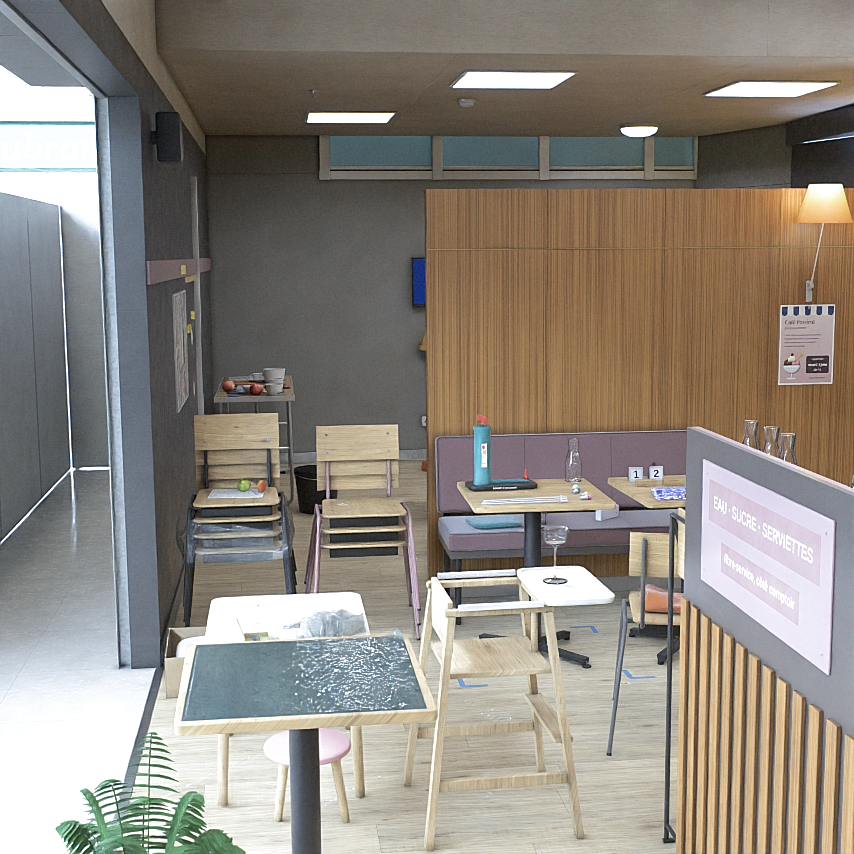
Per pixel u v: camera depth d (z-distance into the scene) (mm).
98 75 4520
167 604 5862
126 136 5131
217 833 2484
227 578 6935
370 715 2846
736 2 6311
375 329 10688
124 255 5193
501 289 6334
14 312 8376
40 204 9414
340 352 10678
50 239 9801
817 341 6574
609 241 6369
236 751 4516
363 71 6781
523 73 6804
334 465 6112
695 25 6301
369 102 8169
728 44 6334
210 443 5975
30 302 8935
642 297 6429
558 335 6401
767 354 6552
